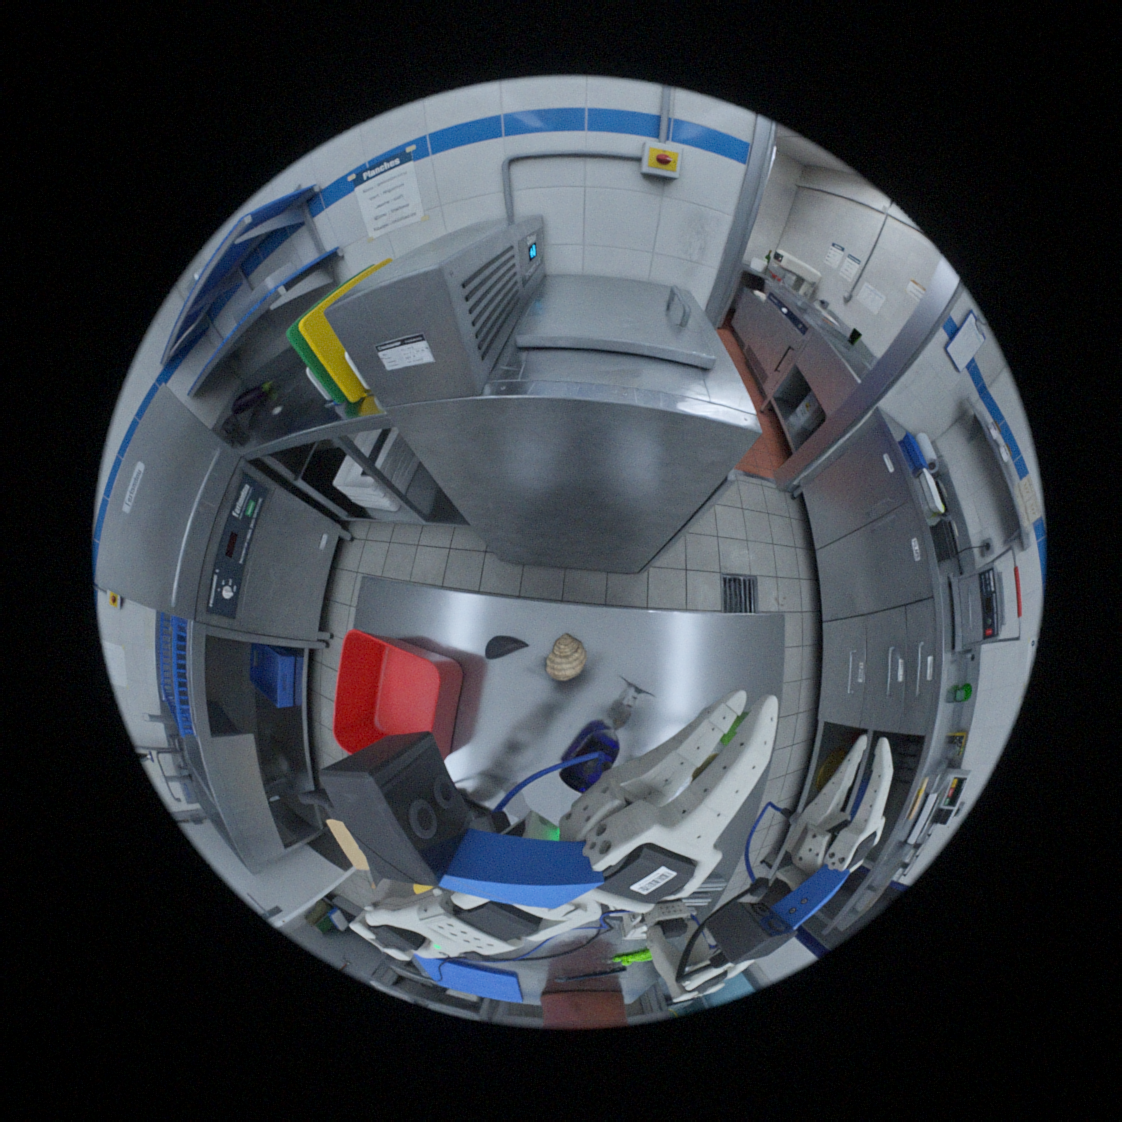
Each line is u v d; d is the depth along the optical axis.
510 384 0.361
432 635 0.349
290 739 0.779
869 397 0.602
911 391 0.400
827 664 0.940
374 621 0.352
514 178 0.226
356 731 0.257
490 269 0.253
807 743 0.964
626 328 0.373
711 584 1.277
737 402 0.359
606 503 0.641
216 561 0.438
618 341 0.364
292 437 0.491
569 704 0.323
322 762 0.914
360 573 1.295
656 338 0.365
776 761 0.955
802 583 1.268
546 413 0.383
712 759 0.290
